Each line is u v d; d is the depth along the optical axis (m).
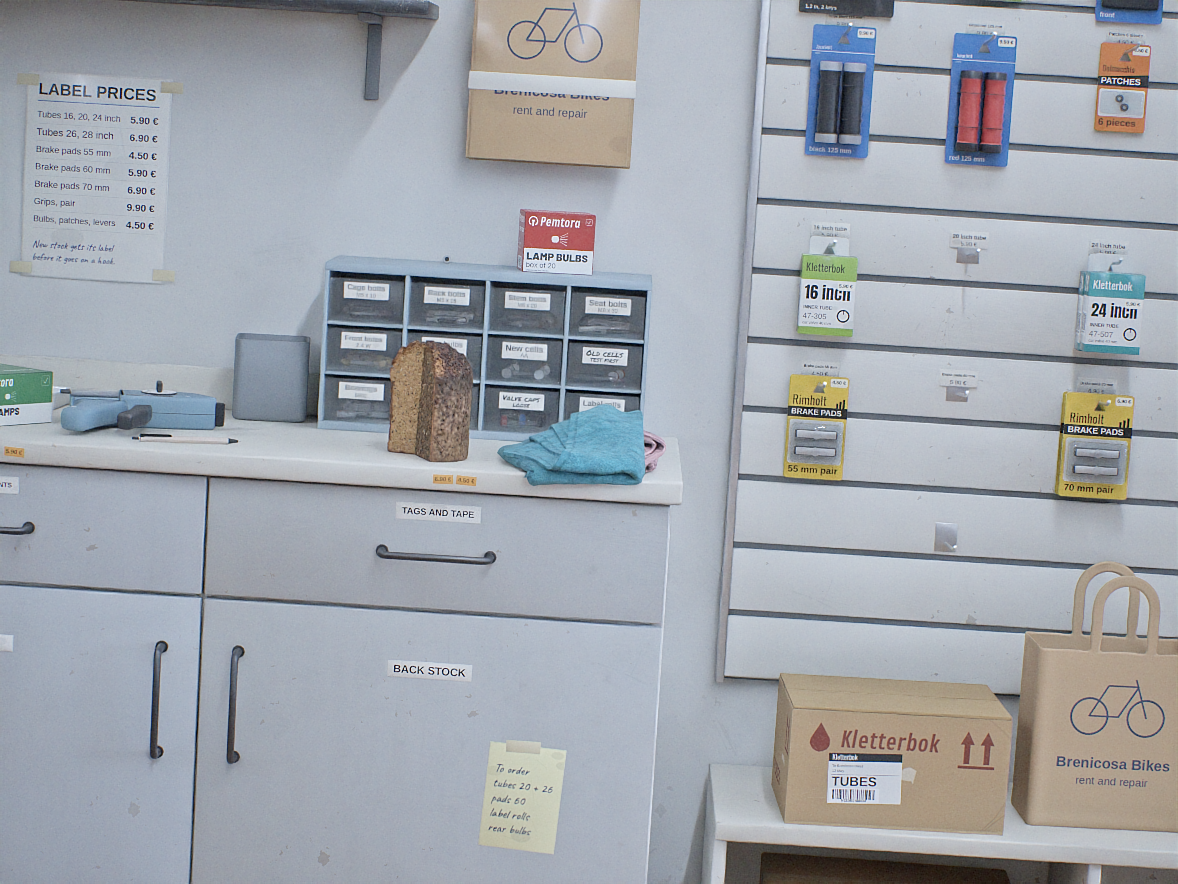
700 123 4.015
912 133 3.981
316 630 3.619
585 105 3.960
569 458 3.525
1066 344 4.014
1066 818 3.860
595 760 3.633
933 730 3.776
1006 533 4.049
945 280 4.015
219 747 3.641
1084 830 3.852
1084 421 3.983
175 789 3.649
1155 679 3.840
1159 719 3.847
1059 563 4.063
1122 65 3.953
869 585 4.062
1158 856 3.766
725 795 3.926
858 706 3.786
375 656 3.622
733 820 3.790
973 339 4.016
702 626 4.105
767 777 4.048
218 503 3.601
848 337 4.019
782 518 4.053
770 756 4.127
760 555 4.060
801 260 3.988
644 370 3.875
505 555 3.602
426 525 3.599
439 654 3.620
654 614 3.608
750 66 4.004
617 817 3.642
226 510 3.602
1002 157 3.972
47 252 4.054
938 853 3.772
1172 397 4.020
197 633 3.623
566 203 4.033
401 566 3.607
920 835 3.772
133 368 4.048
